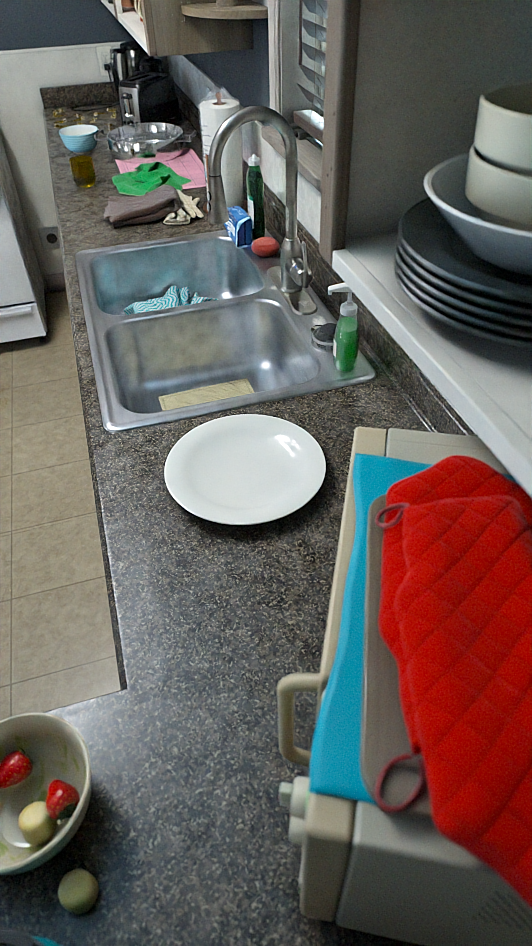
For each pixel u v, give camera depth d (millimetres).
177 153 2311
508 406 480
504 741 389
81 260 1671
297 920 591
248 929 586
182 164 2257
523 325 506
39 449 2508
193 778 688
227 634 821
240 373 1572
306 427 1135
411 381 1169
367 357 1300
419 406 1160
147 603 860
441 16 595
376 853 406
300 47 1407
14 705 1711
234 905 601
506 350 538
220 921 592
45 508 2263
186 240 1757
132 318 1438
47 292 3512
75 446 2516
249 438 1096
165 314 1450
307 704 748
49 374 2903
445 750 390
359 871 440
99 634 1870
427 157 684
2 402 2749
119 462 1076
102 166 2271
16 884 618
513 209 507
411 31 596
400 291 622
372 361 1289
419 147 674
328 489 1016
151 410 1469
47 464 2440
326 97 621
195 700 755
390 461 669
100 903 604
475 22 607
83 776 658
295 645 807
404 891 453
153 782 686
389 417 1151
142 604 859
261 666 786
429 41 606
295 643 809
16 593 1988
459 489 576
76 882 593
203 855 633
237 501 987
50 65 2836
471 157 535
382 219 717
